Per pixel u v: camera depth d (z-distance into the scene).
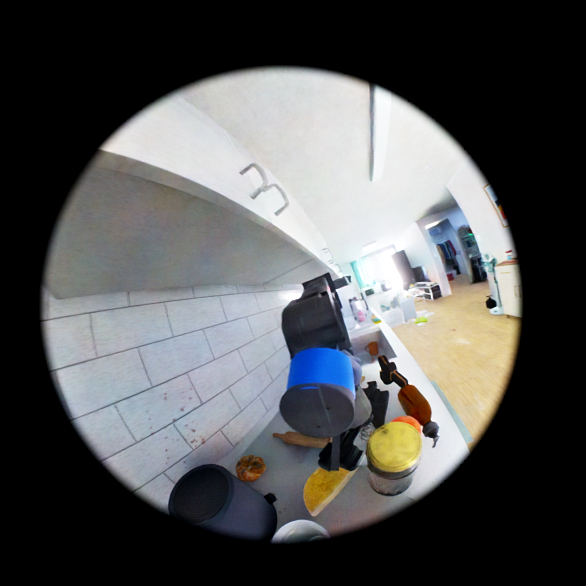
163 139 0.052
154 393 0.188
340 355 0.107
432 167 0.534
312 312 0.145
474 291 1.240
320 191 1.080
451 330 1.085
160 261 0.195
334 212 1.534
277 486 0.142
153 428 0.144
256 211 0.189
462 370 0.533
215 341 0.391
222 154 0.164
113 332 0.156
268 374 0.524
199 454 0.183
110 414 0.087
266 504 0.086
